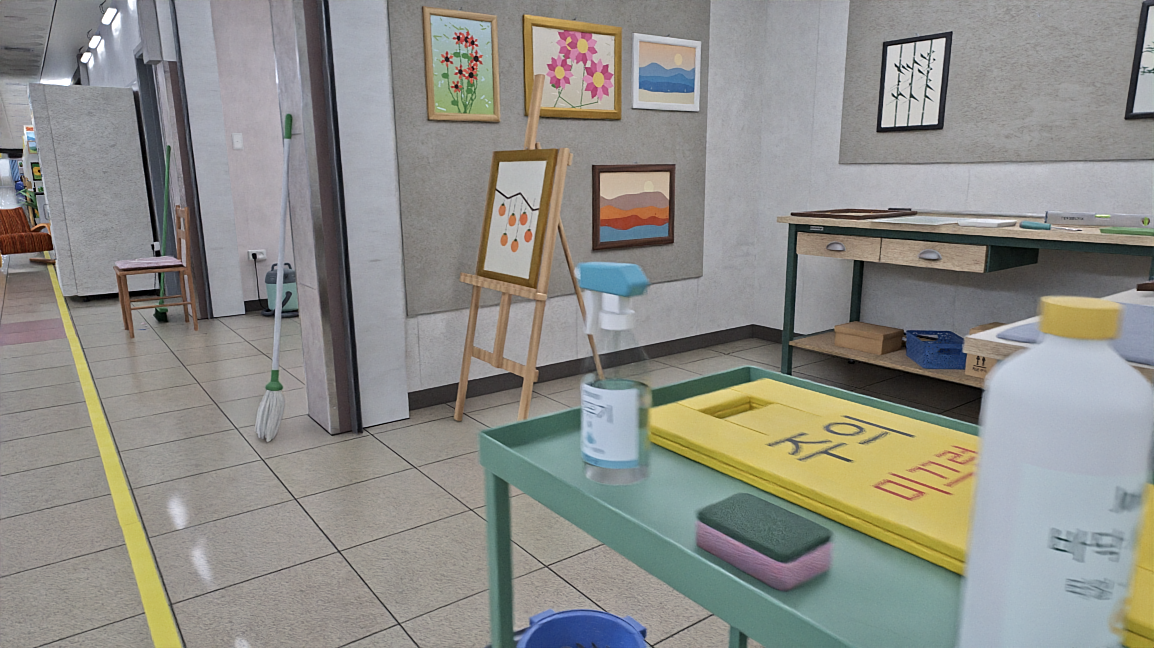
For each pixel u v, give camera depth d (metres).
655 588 1.954
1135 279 3.080
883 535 0.627
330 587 1.977
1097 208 3.154
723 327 4.608
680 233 4.235
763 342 4.650
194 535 2.270
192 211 5.418
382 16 2.937
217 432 3.164
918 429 0.830
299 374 4.041
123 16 6.459
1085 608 0.401
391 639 1.756
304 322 3.208
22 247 8.648
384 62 2.973
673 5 3.921
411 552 2.152
